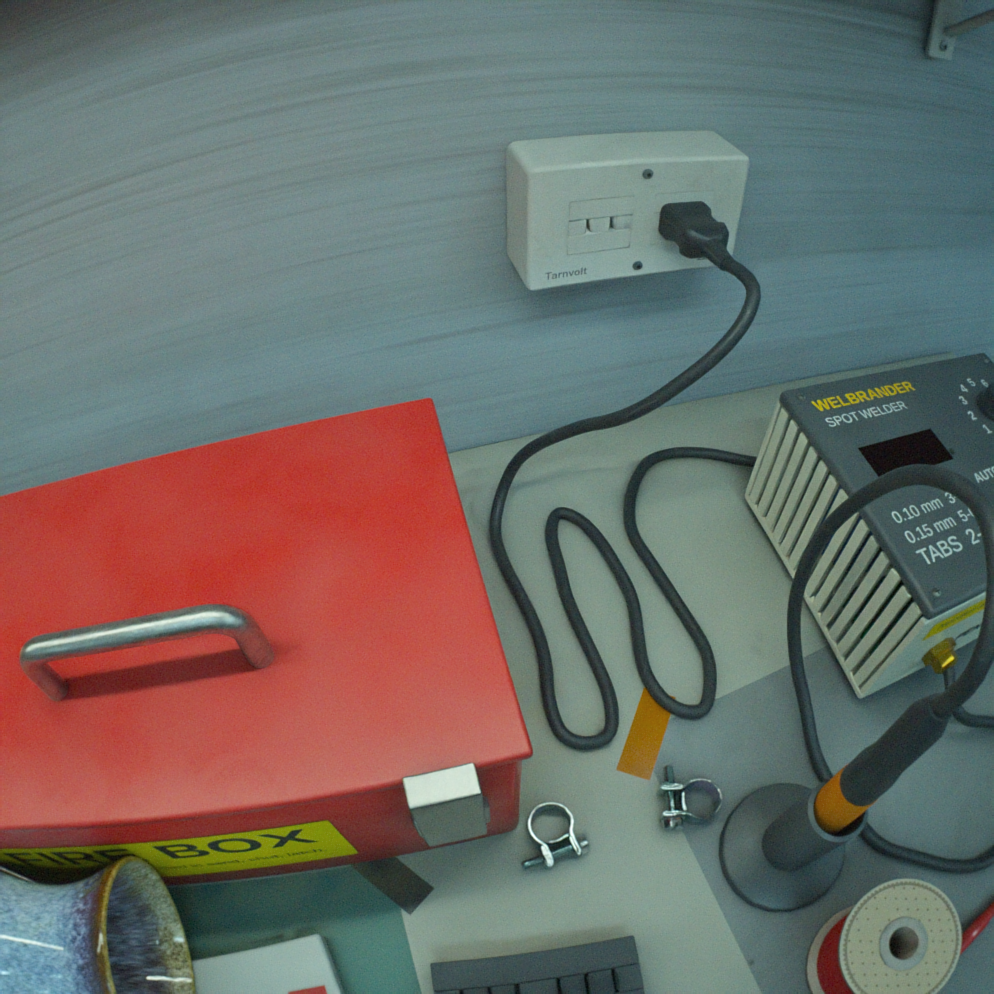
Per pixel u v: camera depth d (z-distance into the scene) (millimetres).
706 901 288
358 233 337
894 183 399
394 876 298
